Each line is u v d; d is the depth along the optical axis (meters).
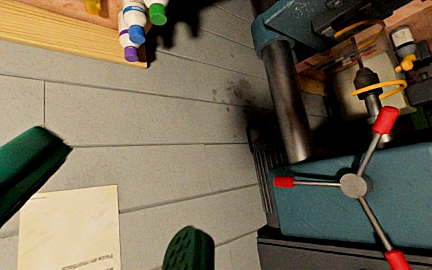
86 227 0.409
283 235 0.605
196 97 0.658
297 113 0.612
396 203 0.406
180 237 0.084
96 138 0.460
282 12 0.518
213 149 0.647
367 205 0.405
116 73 0.523
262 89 0.884
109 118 0.487
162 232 0.495
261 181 0.665
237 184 0.670
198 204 0.570
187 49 0.686
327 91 1.241
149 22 0.524
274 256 0.578
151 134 0.539
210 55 0.744
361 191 0.416
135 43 0.426
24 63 0.416
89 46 0.480
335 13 0.516
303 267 0.517
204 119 0.655
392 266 0.352
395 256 0.352
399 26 0.803
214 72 0.736
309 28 0.594
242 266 0.607
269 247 0.590
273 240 0.583
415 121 1.670
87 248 0.402
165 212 0.511
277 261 0.571
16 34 0.403
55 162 0.057
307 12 0.531
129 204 0.467
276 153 0.638
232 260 0.592
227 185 0.645
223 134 0.687
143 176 0.501
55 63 0.449
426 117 1.631
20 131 0.387
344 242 0.480
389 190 0.415
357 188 0.421
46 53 0.443
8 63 0.402
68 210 0.399
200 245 0.077
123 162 0.482
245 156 0.723
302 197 0.545
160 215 0.502
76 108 0.451
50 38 0.436
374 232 0.432
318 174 0.516
